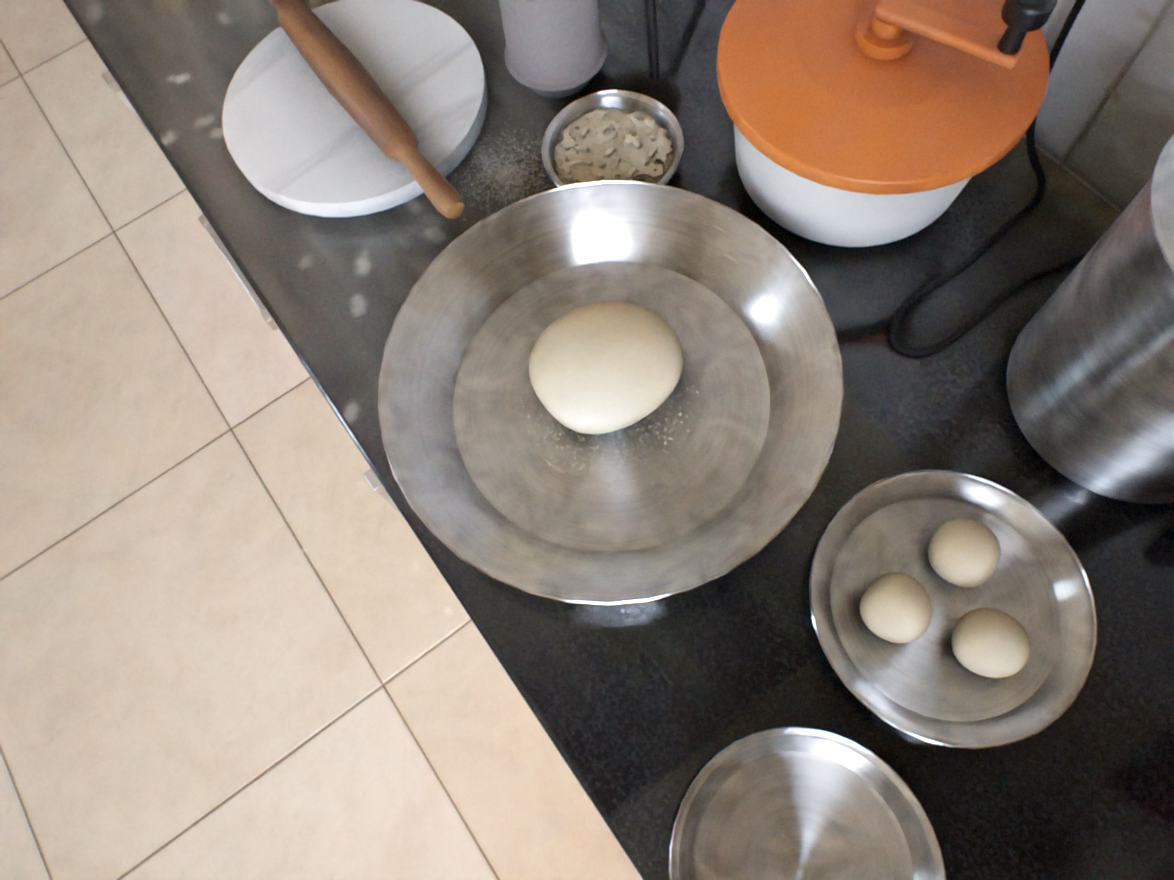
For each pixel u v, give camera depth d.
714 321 0.639
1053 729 0.515
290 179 0.692
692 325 0.639
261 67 0.743
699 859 0.501
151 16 0.827
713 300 0.646
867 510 0.568
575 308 0.619
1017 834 0.495
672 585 0.520
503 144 0.728
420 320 0.620
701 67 0.742
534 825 1.299
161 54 0.805
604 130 0.702
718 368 0.624
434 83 0.719
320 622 1.450
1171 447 0.474
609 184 0.640
